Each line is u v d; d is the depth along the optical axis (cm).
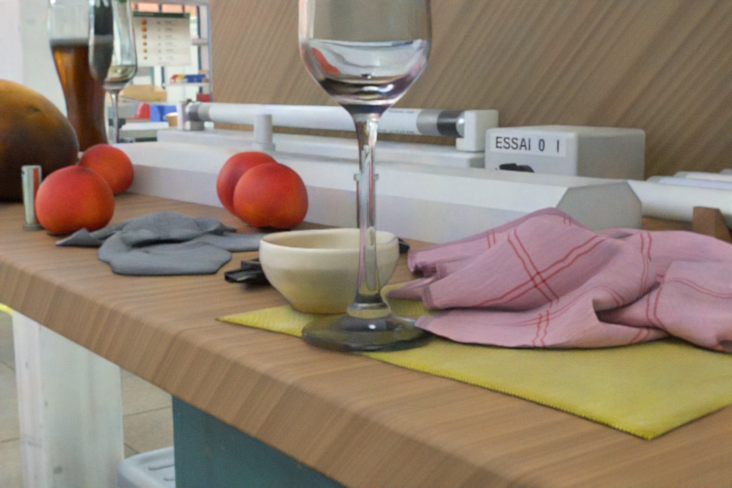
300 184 79.2
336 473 38.9
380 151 106.2
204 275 62.4
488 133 93.1
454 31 115.1
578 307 44.5
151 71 1168.3
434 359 42.8
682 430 34.4
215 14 158.0
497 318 49.2
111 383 207.2
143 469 142.3
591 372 40.8
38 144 97.1
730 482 30.0
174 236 71.9
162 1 469.1
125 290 58.2
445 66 116.8
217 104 140.0
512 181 70.1
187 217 75.3
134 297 56.3
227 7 154.8
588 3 99.4
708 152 90.3
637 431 33.9
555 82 103.8
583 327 43.7
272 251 50.0
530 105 106.9
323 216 83.7
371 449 36.9
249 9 149.8
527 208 67.0
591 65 99.9
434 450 34.0
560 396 37.7
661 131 94.1
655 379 39.7
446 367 41.6
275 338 47.1
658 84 93.8
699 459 31.8
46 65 191.9
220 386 45.8
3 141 95.1
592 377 40.1
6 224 85.4
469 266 51.3
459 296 50.5
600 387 38.8
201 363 47.1
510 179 71.5
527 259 49.8
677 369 41.1
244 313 51.5
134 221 73.4
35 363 200.5
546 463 31.6
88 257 69.1
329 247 55.5
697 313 44.3
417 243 73.7
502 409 36.8
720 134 89.2
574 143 85.2
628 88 96.6
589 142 85.9
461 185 72.8
